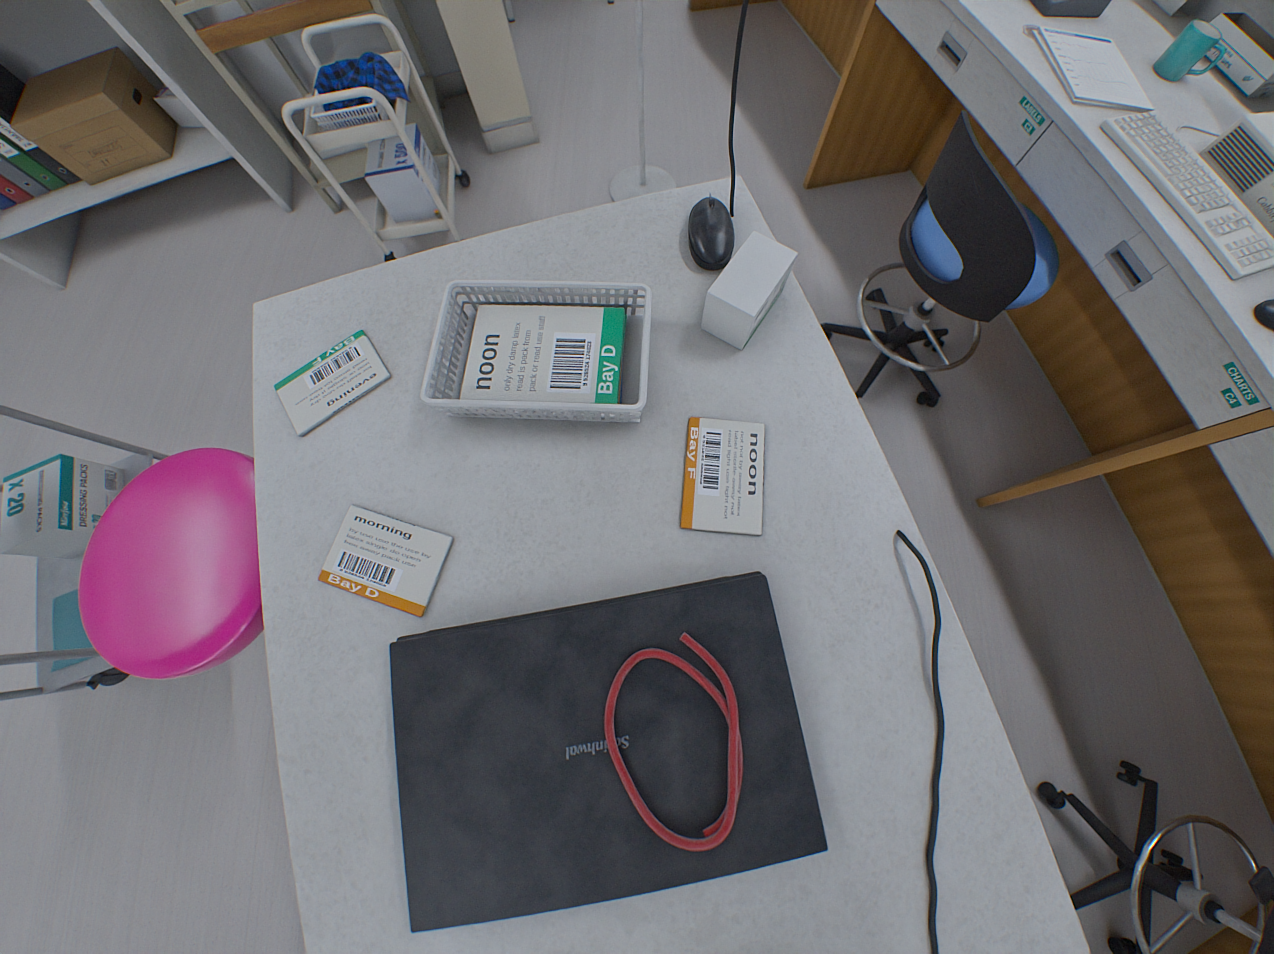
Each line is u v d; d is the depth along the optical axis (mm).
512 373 448
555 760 347
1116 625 1254
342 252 1636
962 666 394
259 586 659
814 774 369
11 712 1152
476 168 1760
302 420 455
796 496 440
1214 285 654
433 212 1506
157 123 1406
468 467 446
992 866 346
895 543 427
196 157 1445
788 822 334
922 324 1245
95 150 1330
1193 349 709
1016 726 1176
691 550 424
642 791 341
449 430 458
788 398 470
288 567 416
